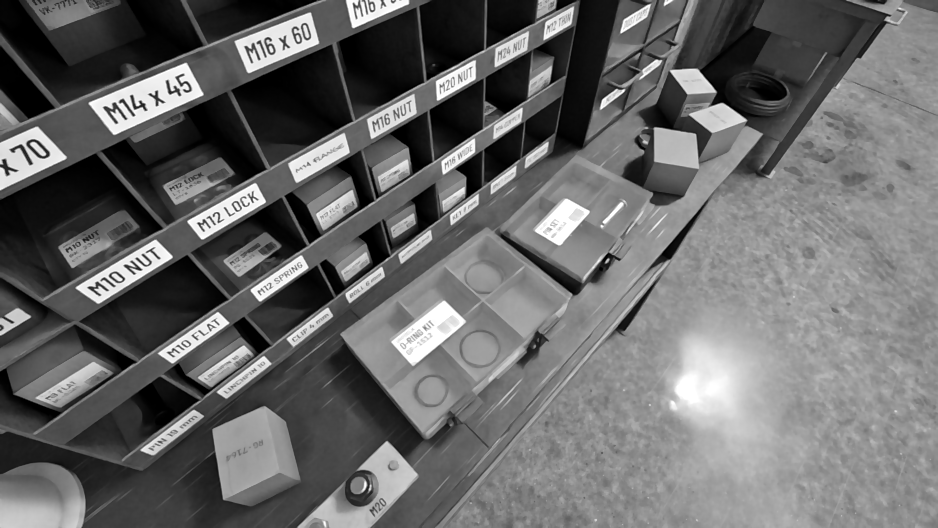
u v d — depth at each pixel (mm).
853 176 2257
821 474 1400
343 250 661
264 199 452
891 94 2727
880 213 2098
